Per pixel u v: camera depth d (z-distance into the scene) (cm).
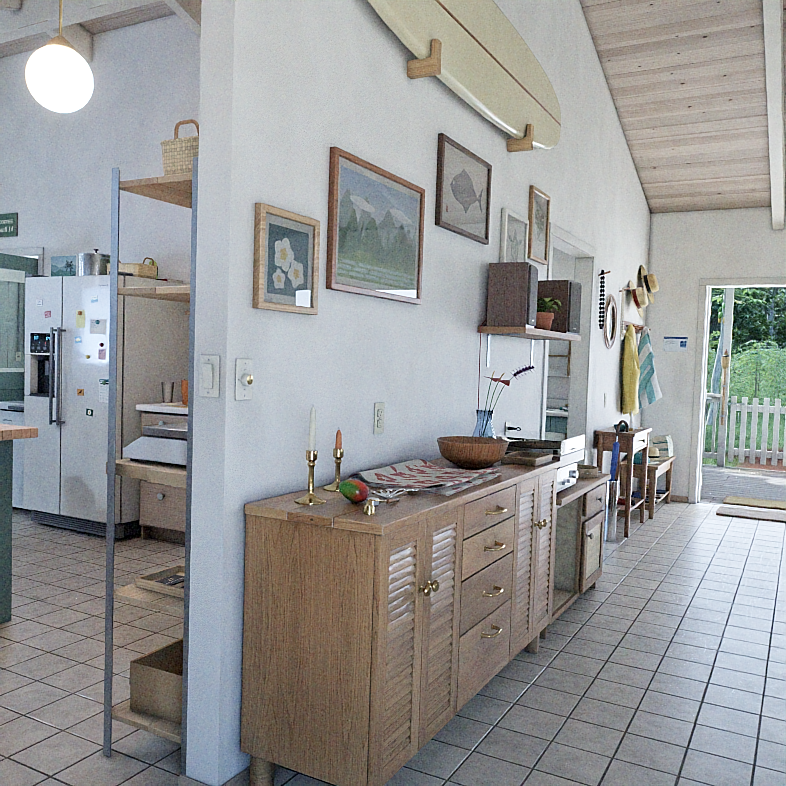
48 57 297.0
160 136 573.1
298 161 230.6
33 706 269.7
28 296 532.4
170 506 494.2
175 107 565.1
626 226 638.4
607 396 609.7
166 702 233.7
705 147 611.4
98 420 502.1
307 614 206.1
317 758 205.9
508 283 355.4
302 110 231.0
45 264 639.4
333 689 202.7
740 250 694.0
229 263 205.7
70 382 514.1
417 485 247.2
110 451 233.7
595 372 570.7
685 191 680.9
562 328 421.1
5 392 624.8
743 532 598.3
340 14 246.3
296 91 227.8
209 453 210.7
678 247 719.4
